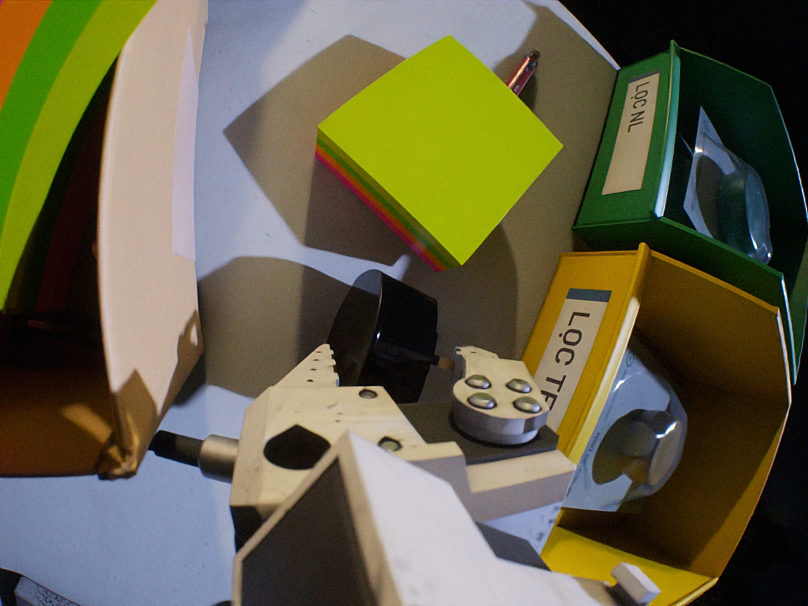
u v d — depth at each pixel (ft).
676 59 0.570
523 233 0.663
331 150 0.445
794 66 3.046
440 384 0.617
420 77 0.448
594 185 0.702
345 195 0.527
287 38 0.462
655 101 0.612
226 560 0.487
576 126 0.710
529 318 0.684
